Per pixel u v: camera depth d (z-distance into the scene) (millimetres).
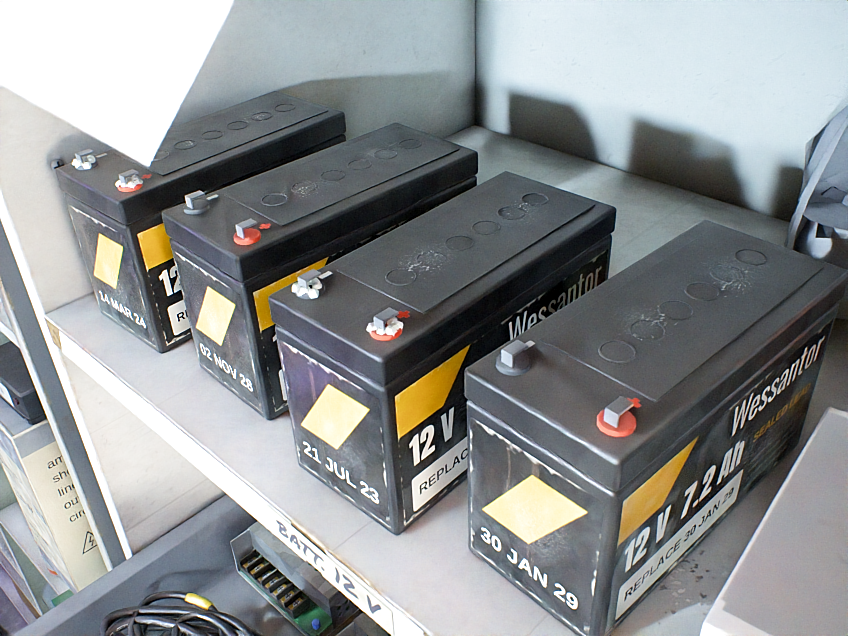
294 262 377
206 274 383
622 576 284
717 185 584
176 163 436
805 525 246
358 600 338
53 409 787
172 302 447
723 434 298
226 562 656
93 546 925
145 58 135
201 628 617
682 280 322
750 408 307
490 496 305
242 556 653
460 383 334
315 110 493
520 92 672
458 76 682
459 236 358
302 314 315
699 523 321
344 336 302
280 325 330
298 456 375
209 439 398
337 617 607
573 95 637
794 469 265
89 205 428
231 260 356
